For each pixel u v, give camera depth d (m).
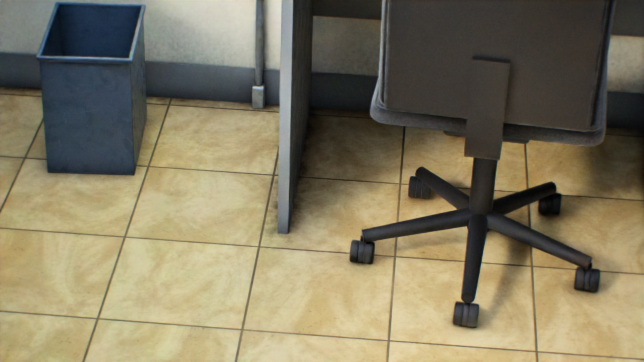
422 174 3.575
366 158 3.784
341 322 3.230
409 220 3.378
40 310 3.234
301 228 3.519
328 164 3.755
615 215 3.602
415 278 3.369
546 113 2.939
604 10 2.786
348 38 3.877
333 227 3.526
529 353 3.160
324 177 3.705
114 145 3.642
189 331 3.189
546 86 2.903
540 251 3.469
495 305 3.295
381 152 3.809
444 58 2.905
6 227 3.488
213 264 3.391
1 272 3.343
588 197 3.664
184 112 3.948
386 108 2.998
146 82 3.989
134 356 3.115
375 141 3.853
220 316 3.235
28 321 3.201
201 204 3.591
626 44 3.821
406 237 3.501
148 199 3.602
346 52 3.899
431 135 3.886
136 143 3.703
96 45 3.806
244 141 3.835
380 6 3.763
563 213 3.603
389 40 2.903
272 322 3.223
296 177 3.635
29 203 3.574
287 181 3.421
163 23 3.898
